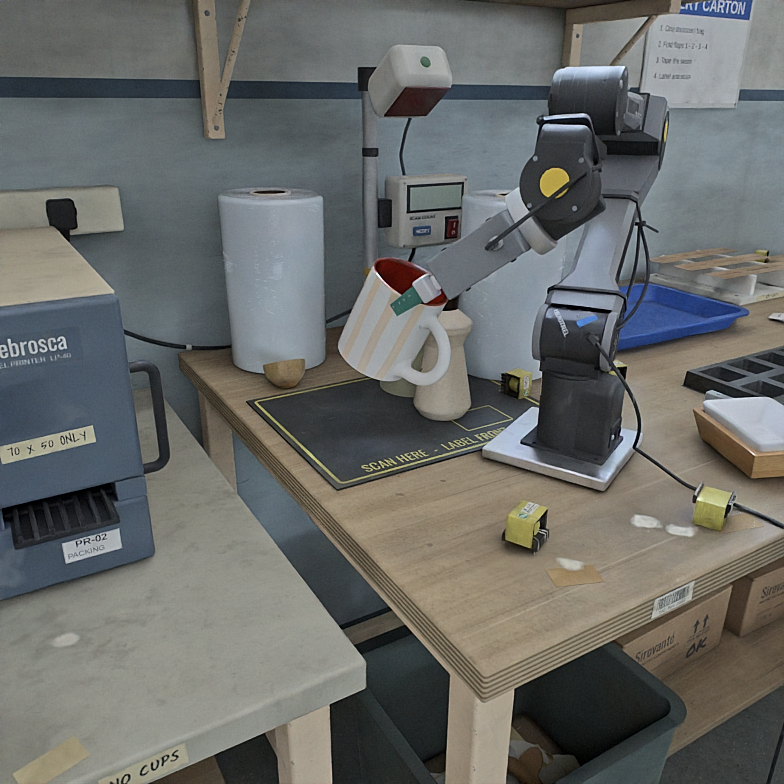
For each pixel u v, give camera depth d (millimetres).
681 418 911
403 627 1655
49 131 969
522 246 620
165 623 625
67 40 945
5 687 557
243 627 621
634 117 744
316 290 1036
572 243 1526
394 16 1161
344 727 1445
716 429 804
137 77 1001
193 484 851
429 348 875
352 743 1409
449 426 881
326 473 769
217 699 546
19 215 945
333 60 1134
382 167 1240
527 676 532
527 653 524
